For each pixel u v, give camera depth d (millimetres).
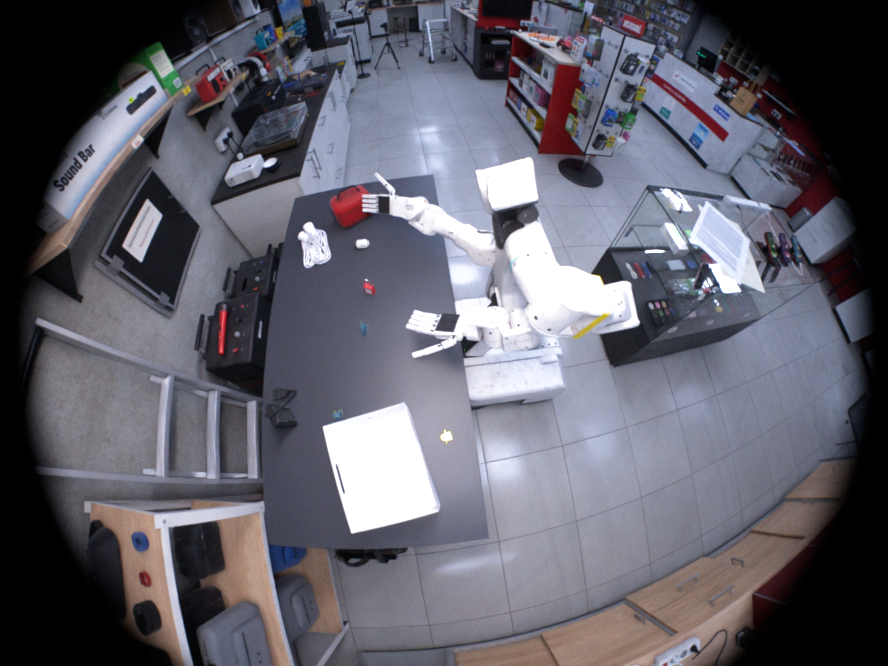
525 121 2613
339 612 1143
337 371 1001
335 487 856
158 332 874
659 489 1435
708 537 1270
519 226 618
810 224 1989
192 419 1011
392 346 1033
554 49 1801
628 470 1494
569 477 1501
